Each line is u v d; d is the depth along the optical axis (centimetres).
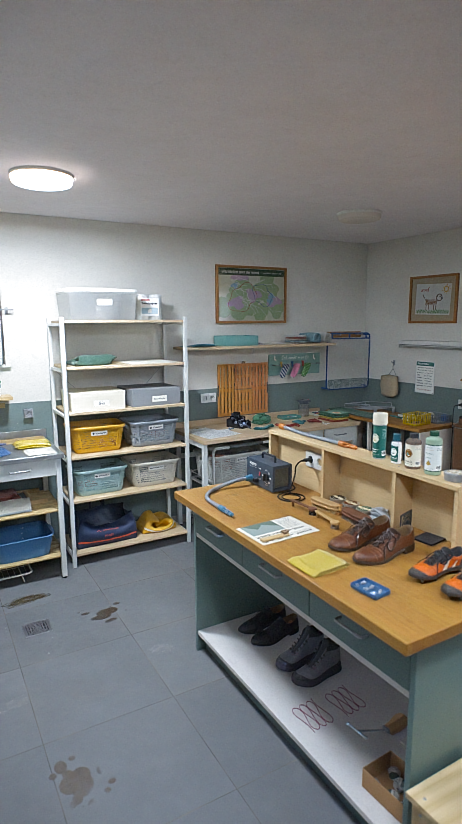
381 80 174.8
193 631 313.2
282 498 267.9
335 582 181.9
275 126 215.5
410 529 208.4
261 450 457.9
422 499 225.0
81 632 312.9
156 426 417.0
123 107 195.5
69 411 386.2
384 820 180.9
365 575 186.8
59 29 143.2
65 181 278.7
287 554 204.0
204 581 290.5
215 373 480.4
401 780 191.2
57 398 415.5
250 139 230.7
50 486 422.3
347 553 204.5
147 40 149.1
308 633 264.1
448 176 292.0
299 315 516.6
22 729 238.5
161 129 218.1
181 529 440.6
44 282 399.1
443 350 478.1
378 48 154.2
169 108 196.7
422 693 160.0
